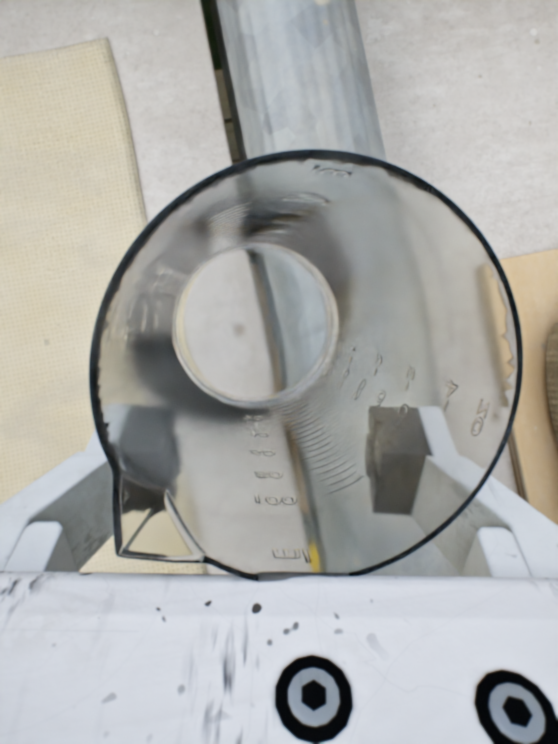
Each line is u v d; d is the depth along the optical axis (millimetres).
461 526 92
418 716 52
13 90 277
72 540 91
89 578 65
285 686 54
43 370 275
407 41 292
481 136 293
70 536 90
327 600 62
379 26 292
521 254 292
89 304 277
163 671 55
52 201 278
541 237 292
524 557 76
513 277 278
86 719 51
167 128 284
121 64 283
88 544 95
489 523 85
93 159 279
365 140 215
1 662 55
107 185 279
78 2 283
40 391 274
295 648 57
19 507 82
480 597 63
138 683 54
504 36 295
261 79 217
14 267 276
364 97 219
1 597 62
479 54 294
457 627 59
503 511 83
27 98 278
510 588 64
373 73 291
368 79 228
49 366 275
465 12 295
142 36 285
